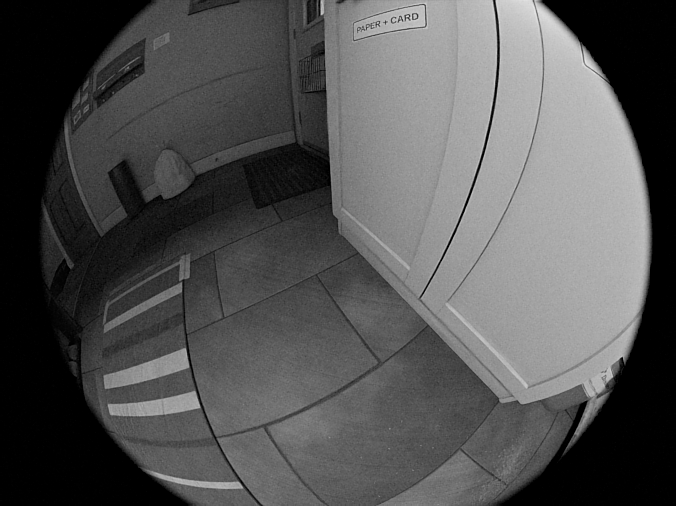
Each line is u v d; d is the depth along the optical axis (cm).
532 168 12.1
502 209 16.8
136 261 55.1
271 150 151.0
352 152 39.2
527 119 9.7
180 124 92.5
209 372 30.7
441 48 12.8
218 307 44.7
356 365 35.6
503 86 9.9
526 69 6.3
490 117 13.4
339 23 20.8
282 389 30.9
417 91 19.7
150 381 21.7
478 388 27.2
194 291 47.7
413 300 43.9
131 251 59.9
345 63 26.9
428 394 29.0
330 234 66.8
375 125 29.8
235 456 15.8
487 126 14.1
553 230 11.8
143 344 29.2
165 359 28.8
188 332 37.4
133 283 45.0
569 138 6.5
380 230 42.5
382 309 45.8
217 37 61.2
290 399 29.4
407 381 32.0
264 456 17.8
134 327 32.0
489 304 22.9
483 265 22.4
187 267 54.5
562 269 11.2
